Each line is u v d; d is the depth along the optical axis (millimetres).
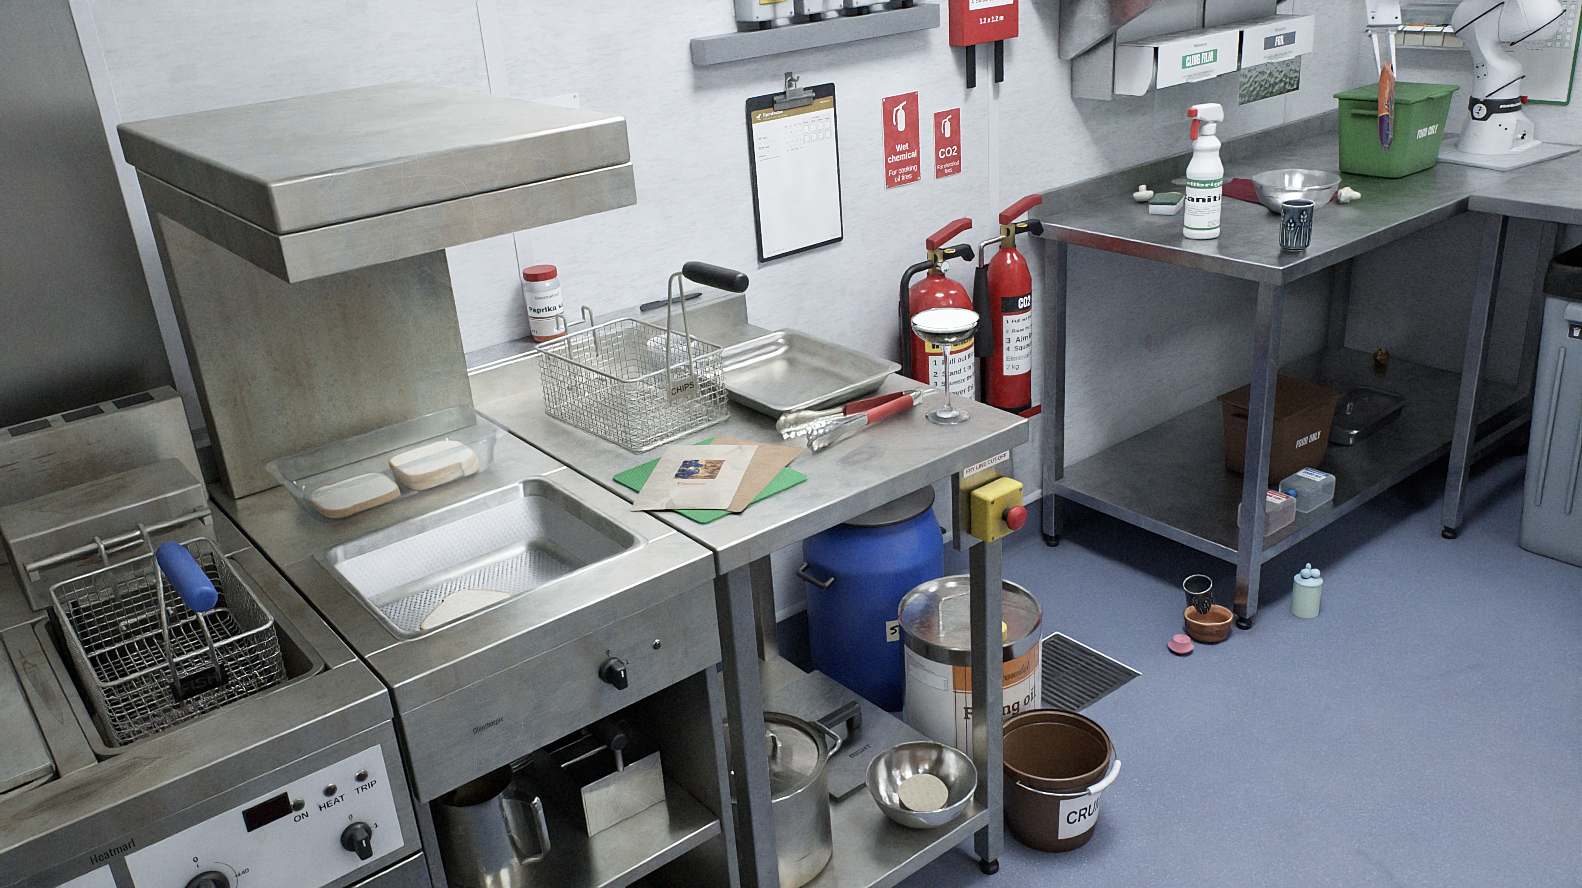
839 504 1796
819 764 2115
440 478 1921
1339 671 2864
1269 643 2984
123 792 1292
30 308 1863
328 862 1448
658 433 2057
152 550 1661
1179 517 3159
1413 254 3919
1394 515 3508
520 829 1747
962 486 1969
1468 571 3214
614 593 1594
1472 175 3236
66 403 1927
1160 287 3567
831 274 2803
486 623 1547
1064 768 2520
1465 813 2421
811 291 2781
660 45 2387
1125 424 3644
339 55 2036
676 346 2340
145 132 1650
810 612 2840
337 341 1962
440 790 1518
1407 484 3671
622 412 1956
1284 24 3176
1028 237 3170
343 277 1941
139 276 1942
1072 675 2926
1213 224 2854
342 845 1453
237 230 1408
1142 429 3703
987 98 2950
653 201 2471
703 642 1714
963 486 1971
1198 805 2493
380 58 2077
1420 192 3117
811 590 2801
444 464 1931
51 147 1824
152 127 1688
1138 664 2944
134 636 1707
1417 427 3544
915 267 2808
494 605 1581
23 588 1637
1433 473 3723
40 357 1889
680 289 1920
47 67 1794
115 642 1694
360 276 1956
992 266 3023
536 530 1934
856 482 1837
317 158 1377
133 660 1715
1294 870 2317
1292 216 2701
